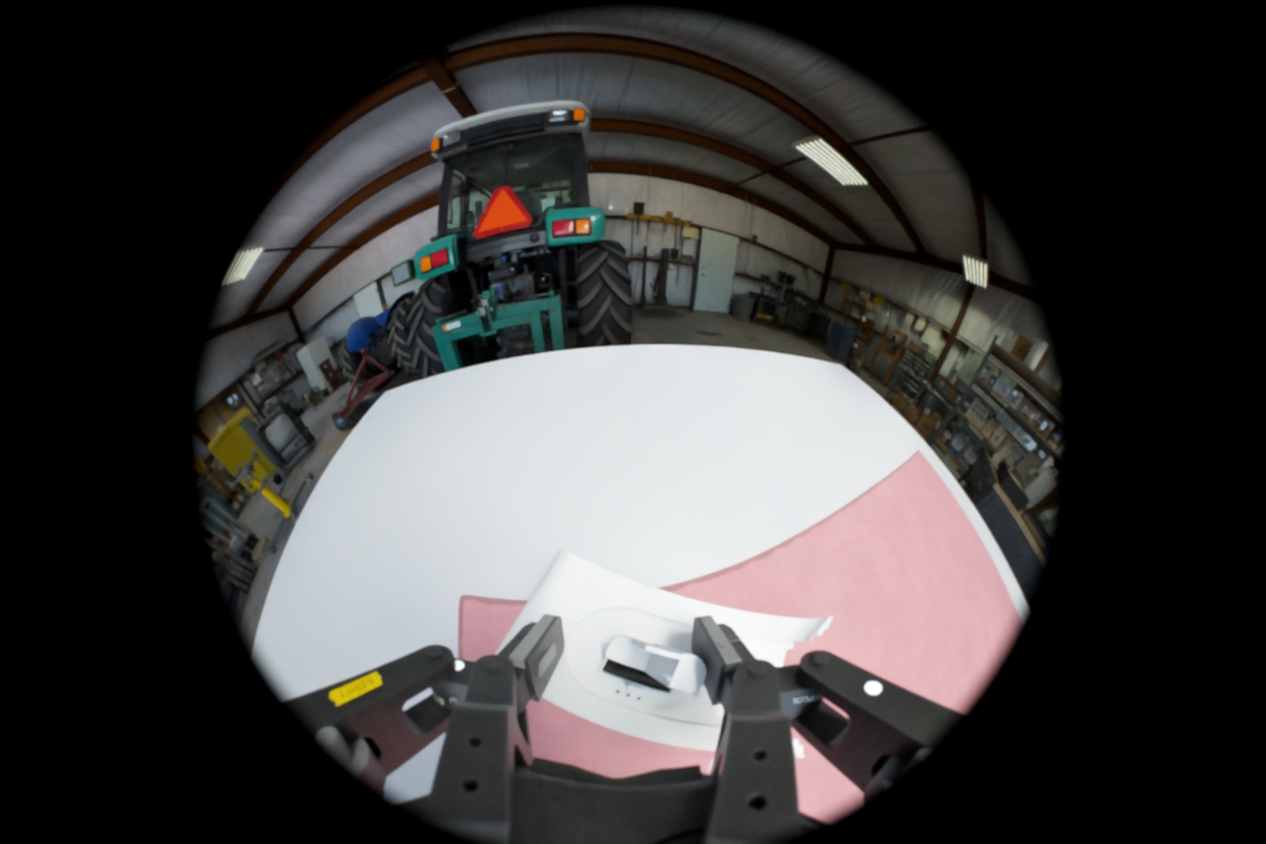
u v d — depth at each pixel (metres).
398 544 0.115
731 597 0.114
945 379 1.527
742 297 4.385
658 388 0.290
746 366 0.368
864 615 0.076
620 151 1.793
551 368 0.330
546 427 0.230
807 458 0.206
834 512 0.153
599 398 0.270
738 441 0.223
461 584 0.109
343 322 2.403
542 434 0.223
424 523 0.136
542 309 1.003
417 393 0.294
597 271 1.146
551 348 2.753
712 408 0.264
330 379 2.444
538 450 0.207
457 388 0.296
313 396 1.922
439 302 0.999
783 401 0.289
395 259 2.275
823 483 0.180
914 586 0.070
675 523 0.158
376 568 0.092
